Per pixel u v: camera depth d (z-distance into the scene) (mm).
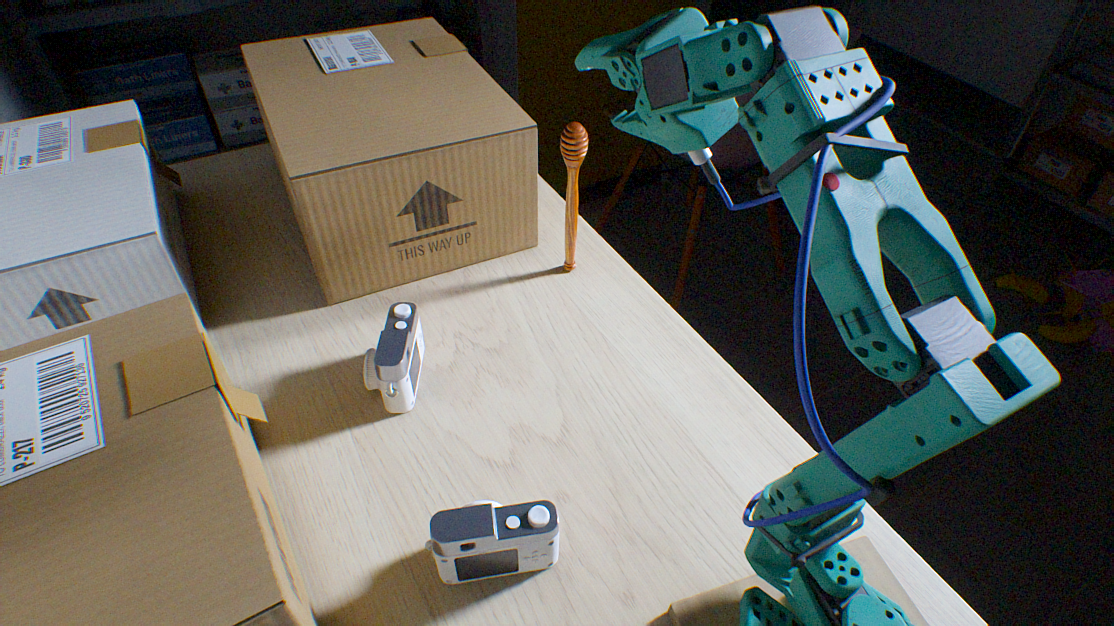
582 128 563
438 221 612
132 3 1292
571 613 416
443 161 574
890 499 1511
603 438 516
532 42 1804
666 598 426
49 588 297
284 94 622
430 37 734
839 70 262
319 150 549
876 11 2966
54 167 571
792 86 252
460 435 513
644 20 1950
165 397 378
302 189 529
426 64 684
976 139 2742
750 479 494
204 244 675
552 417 530
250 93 1541
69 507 326
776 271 2108
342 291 610
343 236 574
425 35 743
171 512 327
